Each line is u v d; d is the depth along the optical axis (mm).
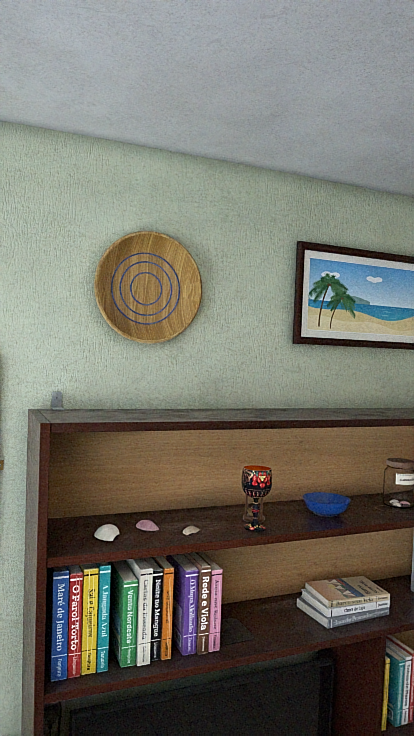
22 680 1327
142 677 1170
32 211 1343
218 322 1543
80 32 934
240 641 1331
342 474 1682
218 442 1519
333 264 1662
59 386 1381
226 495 1533
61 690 1109
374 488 1731
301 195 1634
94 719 1264
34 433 1170
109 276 1409
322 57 987
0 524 1337
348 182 1676
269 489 1307
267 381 1609
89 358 1408
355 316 1700
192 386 1519
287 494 1609
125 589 1200
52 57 1018
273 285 1607
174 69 1049
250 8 854
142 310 1453
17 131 1324
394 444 1757
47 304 1364
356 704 1496
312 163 1527
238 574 1556
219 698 1387
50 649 1146
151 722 1318
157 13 875
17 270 1335
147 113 1247
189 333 1511
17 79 1105
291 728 1473
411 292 1782
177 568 1307
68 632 1152
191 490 1493
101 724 1270
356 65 1008
